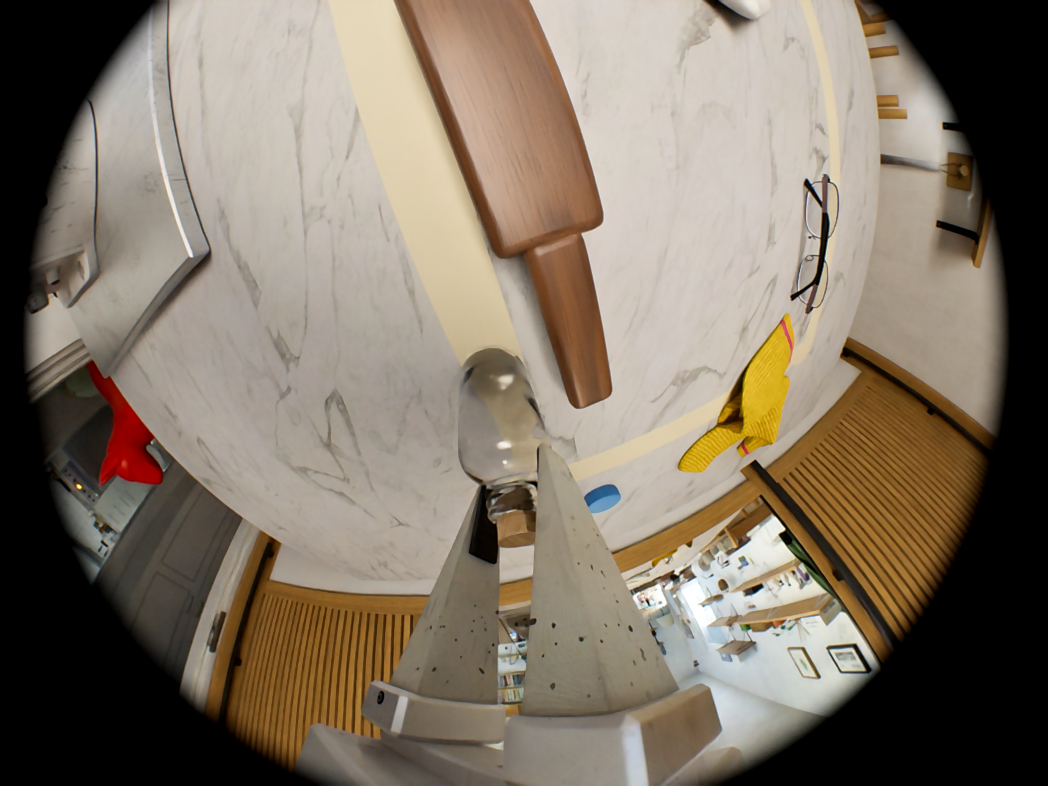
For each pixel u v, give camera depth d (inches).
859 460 11.14
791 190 5.02
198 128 2.06
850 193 5.28
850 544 6.75
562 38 3.01
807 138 4.14
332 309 4.78
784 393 10.25
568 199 3.28
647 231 5.16
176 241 2.57
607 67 3.38
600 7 2.63
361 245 4.35
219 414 5.28
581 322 4.21
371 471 7.25
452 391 6.23
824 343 9.80
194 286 3.58
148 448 34.71
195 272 3.46
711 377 7.96
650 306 6.07
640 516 13.33
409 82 3.11
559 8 2.64
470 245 4.75
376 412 6.17
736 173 4.68
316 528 9.05
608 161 4.35
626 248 5.28
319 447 6.47
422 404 6.27
